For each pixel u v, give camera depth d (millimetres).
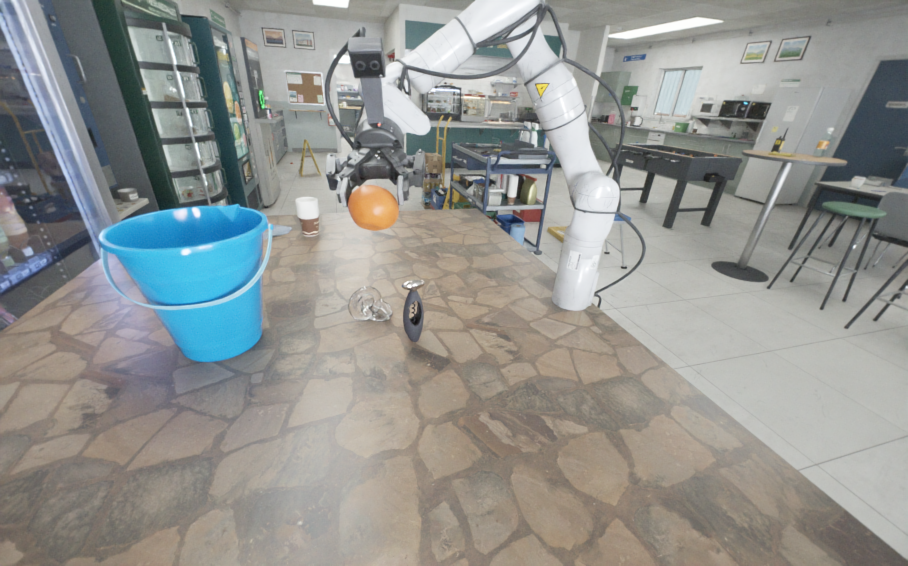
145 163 2038
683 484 506
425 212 1619
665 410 628
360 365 694
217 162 2494
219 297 614
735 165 4319
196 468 493
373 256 1158
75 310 813
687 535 446
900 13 4772
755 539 445
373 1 6031
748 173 6106
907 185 3776
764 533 452
